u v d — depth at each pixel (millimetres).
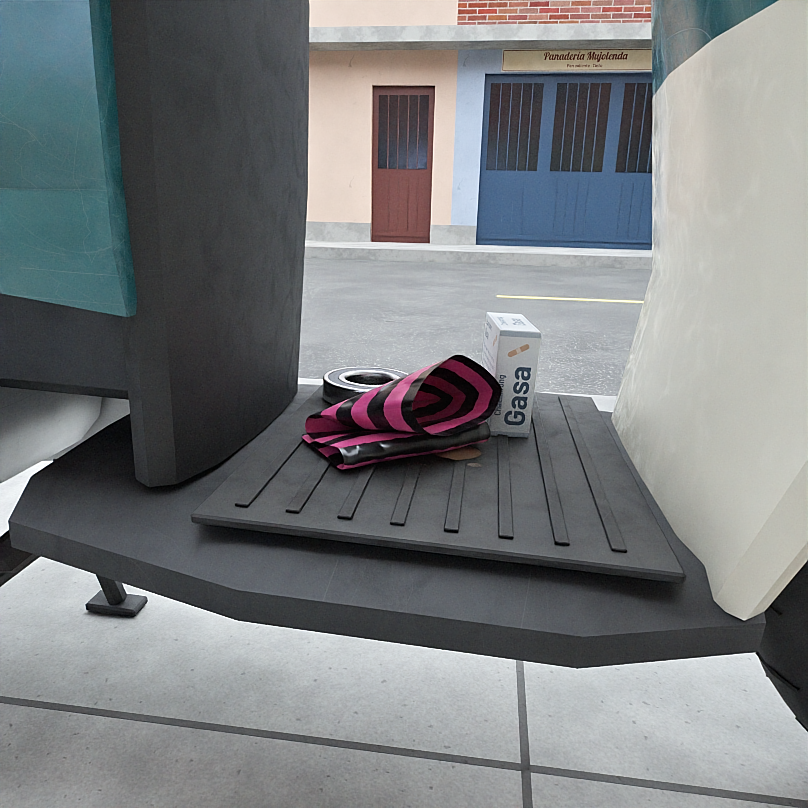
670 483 396
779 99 297
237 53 379
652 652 326
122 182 319
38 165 307
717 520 339
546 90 8756
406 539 339
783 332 307
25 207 315
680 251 450
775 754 569
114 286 326
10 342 437
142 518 374
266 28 417
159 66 316
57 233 317
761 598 316
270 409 506
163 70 319
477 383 491
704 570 343
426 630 329
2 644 687
